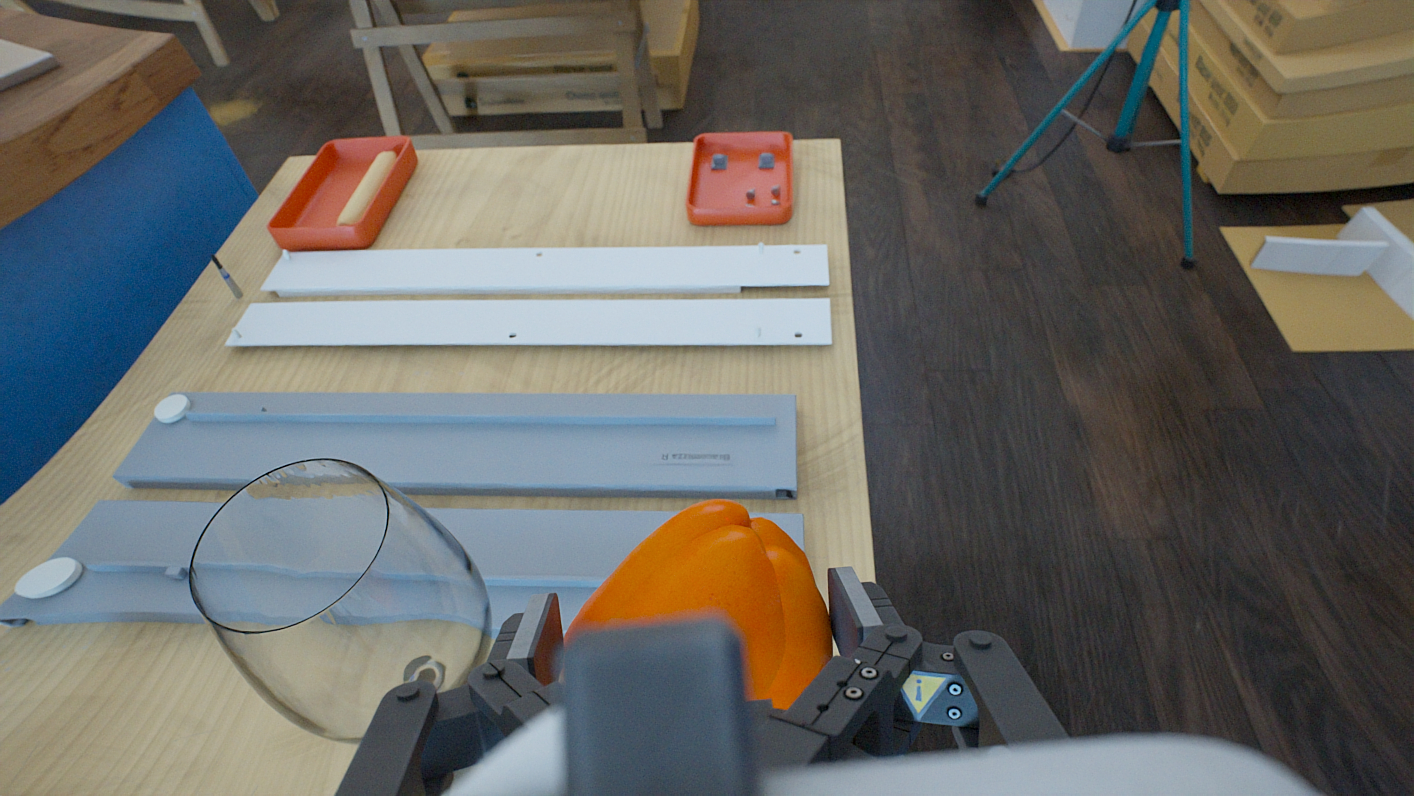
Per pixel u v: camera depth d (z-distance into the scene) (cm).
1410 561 127.5
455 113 244.8
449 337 61.7
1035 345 164.5
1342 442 143.3
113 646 46.9
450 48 237.1
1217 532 132.7
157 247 73.0
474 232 72.5
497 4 197.2
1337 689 114.7
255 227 75.7
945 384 158.9
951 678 17.2
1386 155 180.5
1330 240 168.5
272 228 70.1
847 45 260.2
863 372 162.5
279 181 81.1
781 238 69.2
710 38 269.8
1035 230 189.7
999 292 175.9
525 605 45.4
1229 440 145.2
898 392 158.3
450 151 82.4
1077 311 170.4
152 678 45.3
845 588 20.6
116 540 50.1
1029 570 130.6
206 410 57.4
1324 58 169.2
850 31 267.1
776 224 70.6
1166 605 124.7
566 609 45.0
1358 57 167.5
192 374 62.4
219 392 58.6
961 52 252.7
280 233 70.3
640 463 51.7
